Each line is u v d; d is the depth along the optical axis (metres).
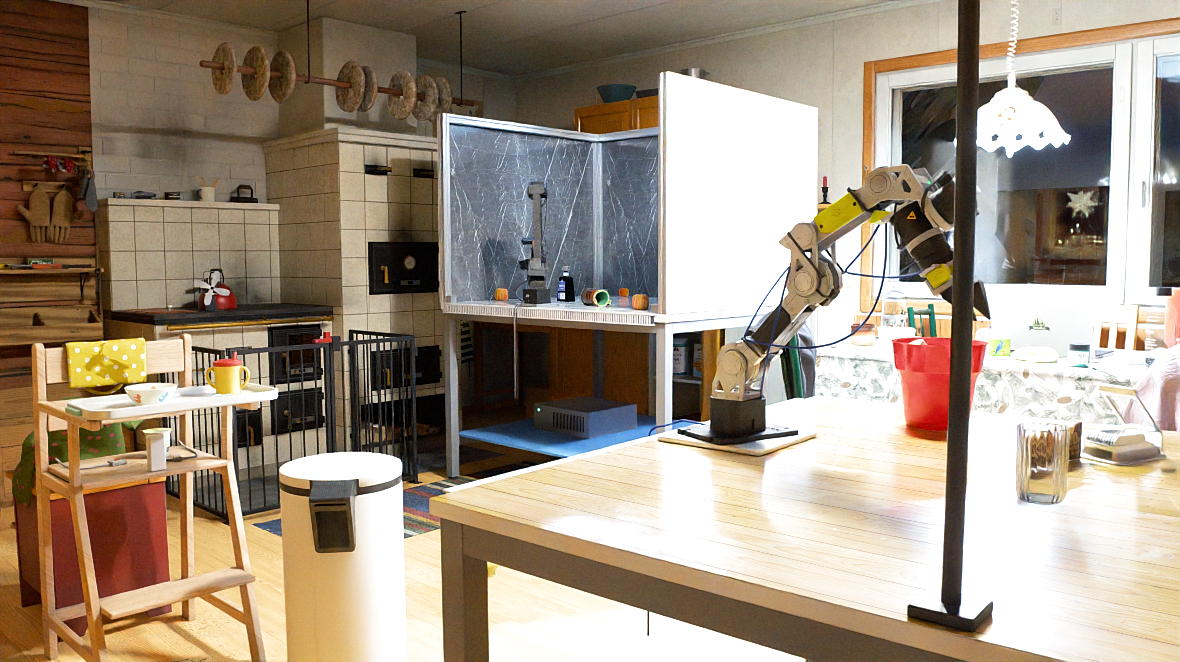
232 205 4.957
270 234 5.158
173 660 2.474
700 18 5.031
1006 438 1.600
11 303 4.328
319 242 4.897
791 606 0.872
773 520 1.113
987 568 0.931
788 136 4.076
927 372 1.658
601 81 6.094
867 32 4.781
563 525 1.097
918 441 1.581
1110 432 1.445
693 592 0.959
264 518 3.862
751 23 5.137
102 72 4.568
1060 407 2.880
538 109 6.524
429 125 6.113
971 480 1.301
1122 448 1.397
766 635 0.904
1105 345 4.080
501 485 1.291
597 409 4.479
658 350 3.554
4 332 4.167
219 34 5.010
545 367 6.651
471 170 4.570
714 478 1.327
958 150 0.772
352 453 2.380
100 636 2.162
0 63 4.234
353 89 4.394
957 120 0.771
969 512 1.137
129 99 4.677
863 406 1.957
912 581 0.897
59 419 2.388
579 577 1.065
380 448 4.690
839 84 4.914
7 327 4.305
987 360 3.135
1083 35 4.049
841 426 1.727
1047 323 3.202
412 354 4.389
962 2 0.759
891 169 1.358
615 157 5.150
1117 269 4.015
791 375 3.054
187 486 2.685
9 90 4.261
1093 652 0.725
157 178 4.814
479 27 5.213
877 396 3.351
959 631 0.773
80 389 4.539
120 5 4.581
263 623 2.739
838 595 0.862
